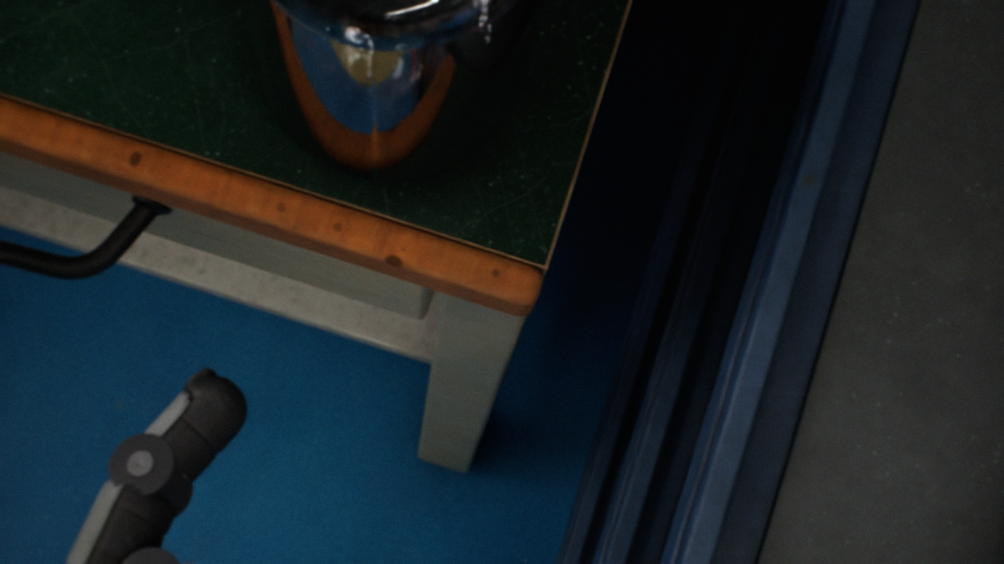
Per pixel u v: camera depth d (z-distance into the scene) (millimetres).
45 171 871
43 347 1606
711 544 745
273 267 920
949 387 770
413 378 1617
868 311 772
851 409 767
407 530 1600
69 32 773
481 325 1009
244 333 1616
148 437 544
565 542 1408
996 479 765
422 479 1606
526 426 1616
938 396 769
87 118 769
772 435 767
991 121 786
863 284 774
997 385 771
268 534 1594
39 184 903
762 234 797
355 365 1617
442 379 1200
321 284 924
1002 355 772
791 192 767
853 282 774
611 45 783
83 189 883
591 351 1627
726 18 1468
